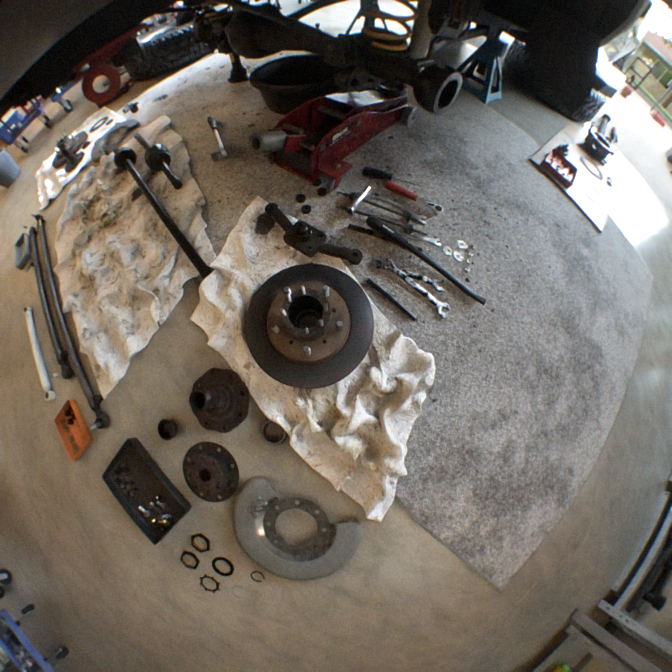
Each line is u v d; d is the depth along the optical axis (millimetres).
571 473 553
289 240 657
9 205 836
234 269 658
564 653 335
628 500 516
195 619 476
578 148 835
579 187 757
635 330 640
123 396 607
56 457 562
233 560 527
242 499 537
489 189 734
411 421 587
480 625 466
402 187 695
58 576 458
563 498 539
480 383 610
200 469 548
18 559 442
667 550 317
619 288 673
